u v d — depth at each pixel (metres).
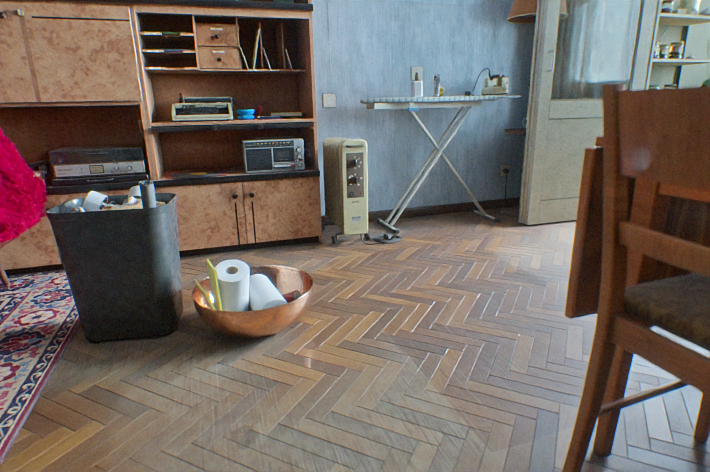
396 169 3.242
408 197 3.032
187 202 2.445
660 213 0.891
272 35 2.726
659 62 3.410
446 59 3.142
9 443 1.140
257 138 2.583
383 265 2.367
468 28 3.133
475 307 1.861
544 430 1.159
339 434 1.158
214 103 2.497
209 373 1.436
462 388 1.337
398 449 1.106
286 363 1.483
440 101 2.813
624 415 1.208
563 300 1.911
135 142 2.645
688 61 3.432
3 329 1.738
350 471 1.041
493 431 1.159
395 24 2.967
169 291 1.644
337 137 2.922
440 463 1.059
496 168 3.506
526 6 2.904
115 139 2.608
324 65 2.893
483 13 3.138
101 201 1.576
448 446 1.111
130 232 1.527
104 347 1.605
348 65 2.941
